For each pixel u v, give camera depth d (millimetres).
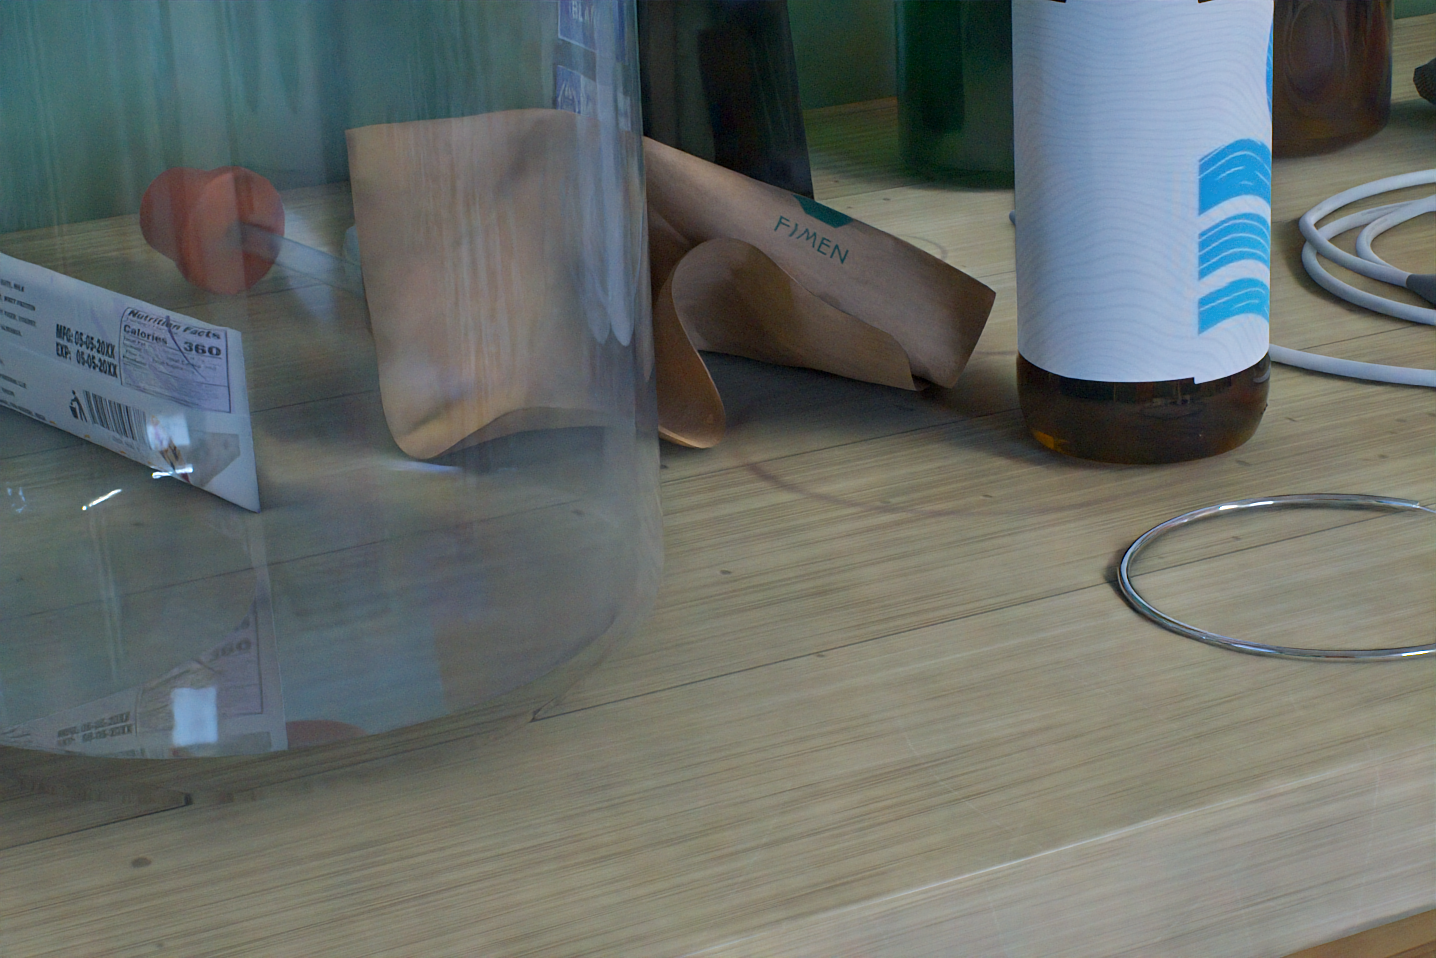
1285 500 634
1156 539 622
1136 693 545
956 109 1045
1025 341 673
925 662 564
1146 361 652
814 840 493
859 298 700
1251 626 573
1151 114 633
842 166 968
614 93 869
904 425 704
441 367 705
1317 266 804
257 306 836
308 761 534
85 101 941
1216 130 638
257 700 562
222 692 567
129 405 685
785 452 689
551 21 1007
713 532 639
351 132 688
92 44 937
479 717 549
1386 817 516
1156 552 614
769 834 496
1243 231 650
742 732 537
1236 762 514
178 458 676
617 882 482
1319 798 508
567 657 575
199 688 569
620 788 516
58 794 525
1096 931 493
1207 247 645
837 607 593
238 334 652
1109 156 639
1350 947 563
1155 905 497
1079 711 538
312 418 732
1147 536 617
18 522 668
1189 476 659
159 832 508
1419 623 570
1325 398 708
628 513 653
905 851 487
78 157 945
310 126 978
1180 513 636
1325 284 793
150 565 637
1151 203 640
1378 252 833
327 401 745
